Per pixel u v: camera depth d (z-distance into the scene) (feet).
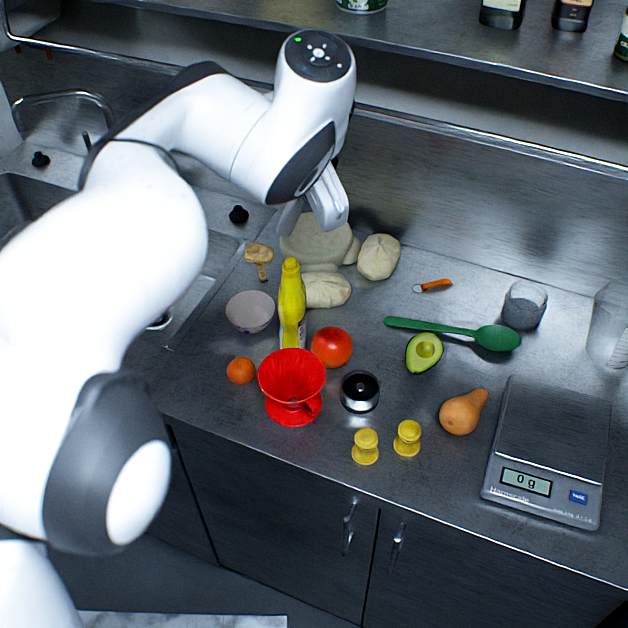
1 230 5.677
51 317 1.295
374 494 3.481
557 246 4.202
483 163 3.997
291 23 2.914
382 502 3.487
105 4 4.351
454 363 4.042
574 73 2.593
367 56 3.850
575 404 3.675
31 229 1.391
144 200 1.520
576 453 3.469
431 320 4.275
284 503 4.239
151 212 1.509
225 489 4.503
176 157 5.097
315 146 2.160
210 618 3.140
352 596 5.058
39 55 4.900
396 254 4.544
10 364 1.349
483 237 4.408
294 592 5.632
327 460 3.621
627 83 2.543
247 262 4.663
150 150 1.755
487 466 3.491
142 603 5.941
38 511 1.244
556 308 4.324
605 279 4.222
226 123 2.117
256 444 3.696
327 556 4.628
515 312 4.242
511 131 3.807
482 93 3.713
